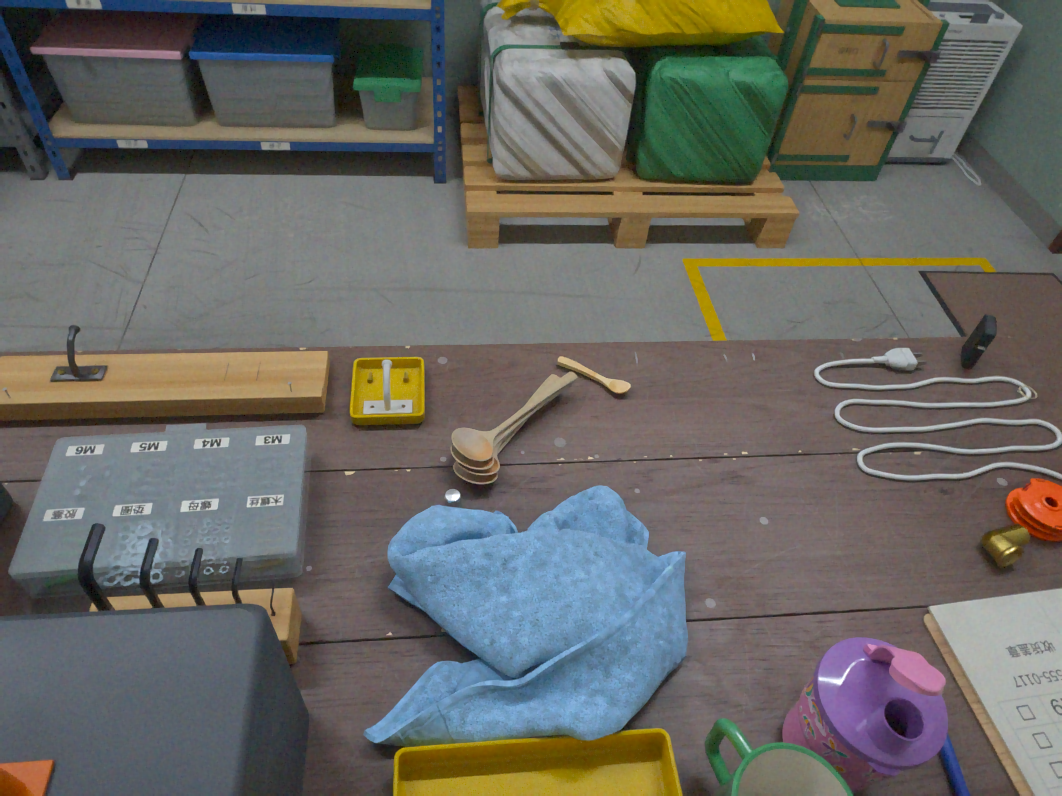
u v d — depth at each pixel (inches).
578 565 23.58
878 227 96.33
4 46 79.14
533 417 30.82
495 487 28.32
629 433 30.60
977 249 94.49
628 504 28.22
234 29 87.69
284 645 22.22
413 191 94.59
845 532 28.04
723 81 80.98
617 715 21.32
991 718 23.42
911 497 29.37
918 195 102.36
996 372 34.63
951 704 23.86
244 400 29.21
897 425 31.93
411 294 81.15
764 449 30.51
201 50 83.71
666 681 23.73
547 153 84.84
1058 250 94.58
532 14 87.55
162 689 15.84
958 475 30.03
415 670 23.41
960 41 95.21
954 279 89.30
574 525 25.94
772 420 31.63
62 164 89.50
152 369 30.22
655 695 23.40
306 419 29.93
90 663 16.11
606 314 81.13
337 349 32.70
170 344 73.61
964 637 25.21
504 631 21.95
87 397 28.60
